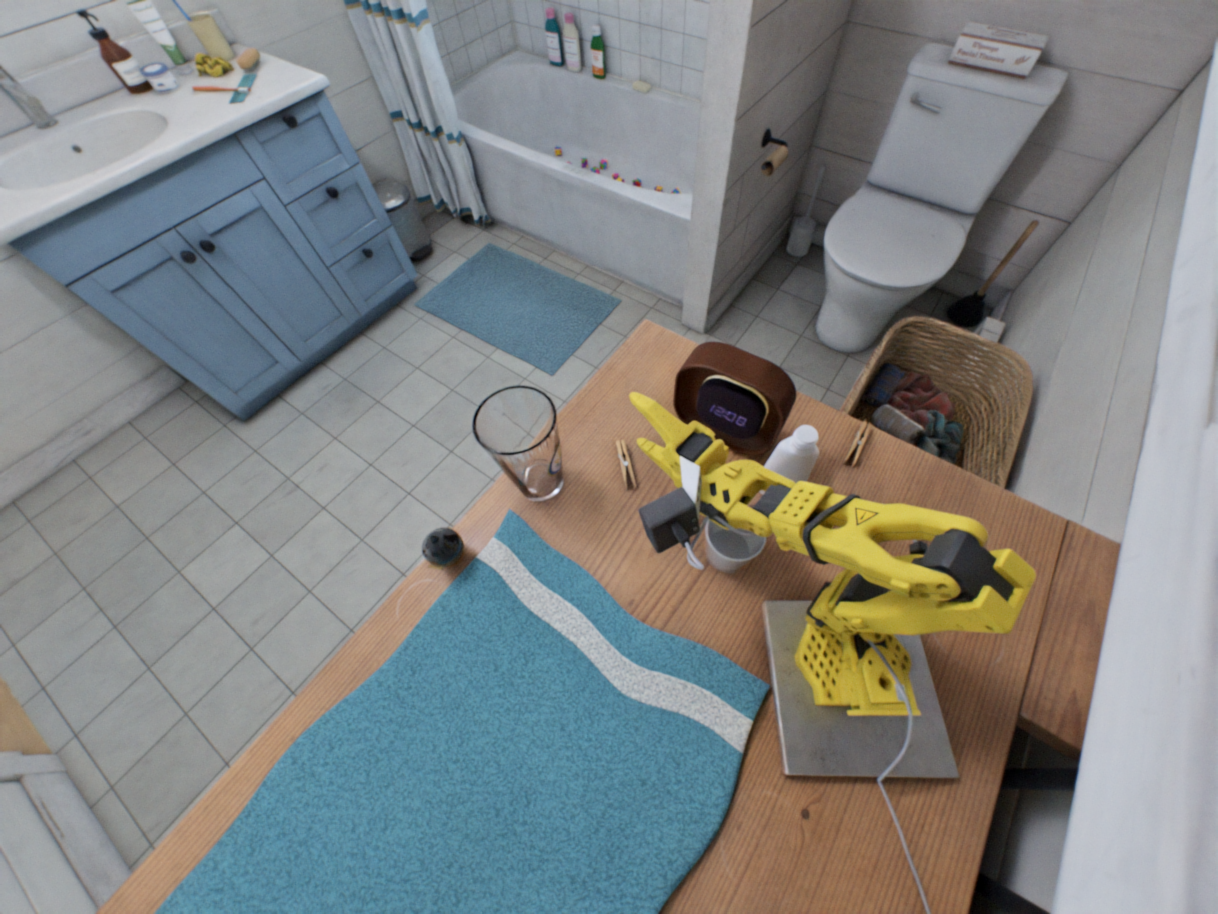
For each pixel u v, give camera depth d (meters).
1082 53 1.360
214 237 1.401
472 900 0.406
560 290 2.103
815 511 0.380
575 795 0.442
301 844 0.428
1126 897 0.072
